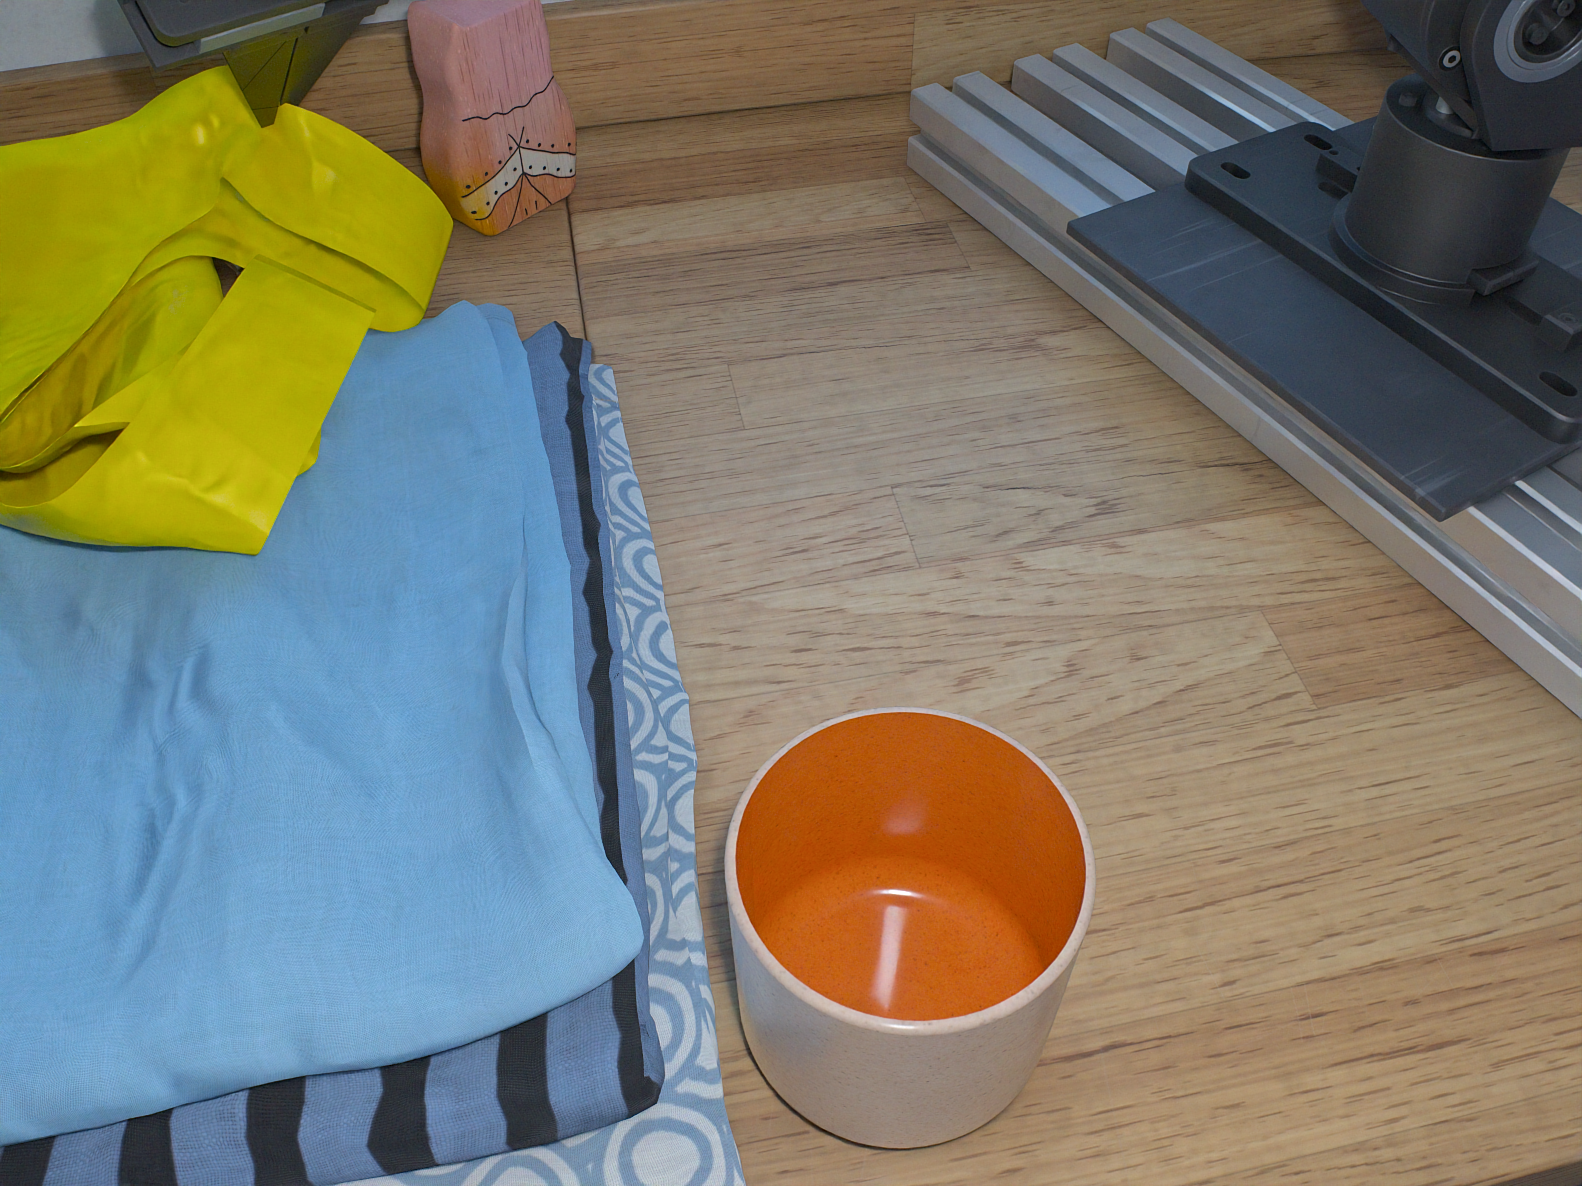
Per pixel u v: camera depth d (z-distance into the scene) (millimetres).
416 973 290
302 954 286
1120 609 421
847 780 315
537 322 531
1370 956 337
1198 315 452
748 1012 291
